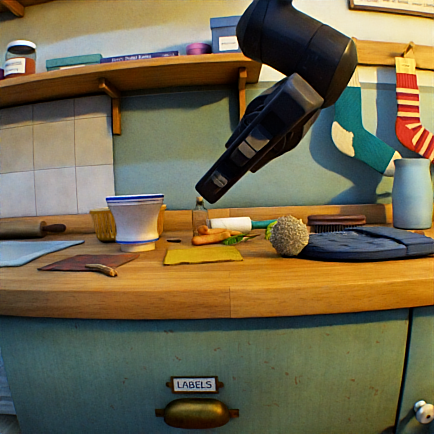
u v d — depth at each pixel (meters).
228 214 1.058
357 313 0.430
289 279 0.448
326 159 1.056
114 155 1.073
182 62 0.845
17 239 0.979
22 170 1.076
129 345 0.443
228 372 0.443
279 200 1.073
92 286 0.443
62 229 0.988
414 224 0.860
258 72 0.937
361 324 0.432
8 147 1.069
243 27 0.464
